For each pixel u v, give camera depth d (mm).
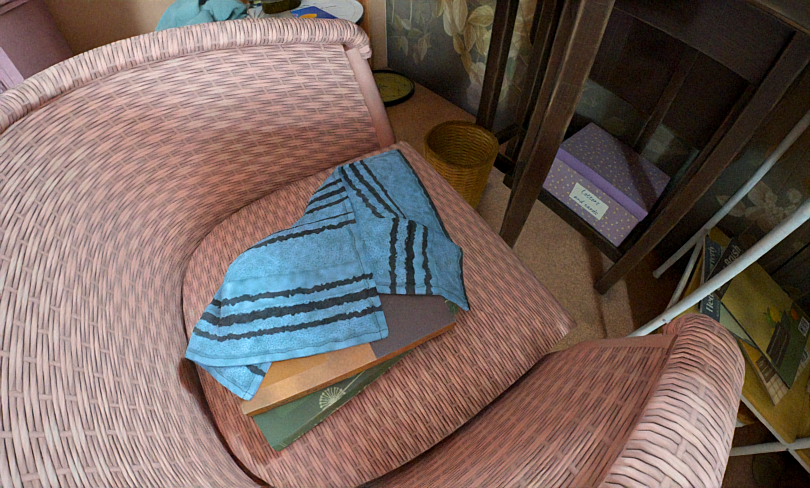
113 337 219
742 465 493
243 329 265
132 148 295
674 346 146
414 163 480
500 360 314
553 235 908
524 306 346
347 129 461
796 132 360
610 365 202
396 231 325
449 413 287
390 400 288
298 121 413
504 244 407
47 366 140
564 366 264
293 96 390
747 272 499
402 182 443
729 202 547
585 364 235
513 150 1057
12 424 98
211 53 305
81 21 569
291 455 259
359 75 428
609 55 660
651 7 370
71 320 181
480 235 405
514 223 508
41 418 117
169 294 344
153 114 298
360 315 286
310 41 360
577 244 890
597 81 729
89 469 125
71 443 126
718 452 88
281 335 269
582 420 159
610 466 101
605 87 721
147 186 324
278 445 239
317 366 262
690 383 114
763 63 278
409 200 421
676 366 128
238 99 353
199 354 258
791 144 379
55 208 207
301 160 452
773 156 419
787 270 522
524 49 883
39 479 93
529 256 868
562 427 166
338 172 423
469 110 1237
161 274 341
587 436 141
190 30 277
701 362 124
